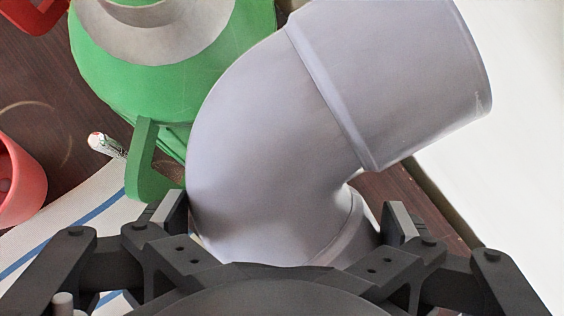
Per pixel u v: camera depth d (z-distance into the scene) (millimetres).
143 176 334
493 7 297
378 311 100
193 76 297
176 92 303
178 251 154
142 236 174
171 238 162
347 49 175
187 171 206
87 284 175
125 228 179
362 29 175
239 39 301
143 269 165
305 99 179
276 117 180
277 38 192
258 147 183
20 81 587
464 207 540
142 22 266
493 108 365
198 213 205
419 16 171
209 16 279
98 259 173
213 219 199
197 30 278
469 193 504
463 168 477
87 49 301
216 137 190
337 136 182
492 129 385
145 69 288
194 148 200
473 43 171
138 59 281
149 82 296
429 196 618
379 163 193
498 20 300
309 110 179
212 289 101
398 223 197
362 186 566
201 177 197
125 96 311
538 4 266
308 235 199
